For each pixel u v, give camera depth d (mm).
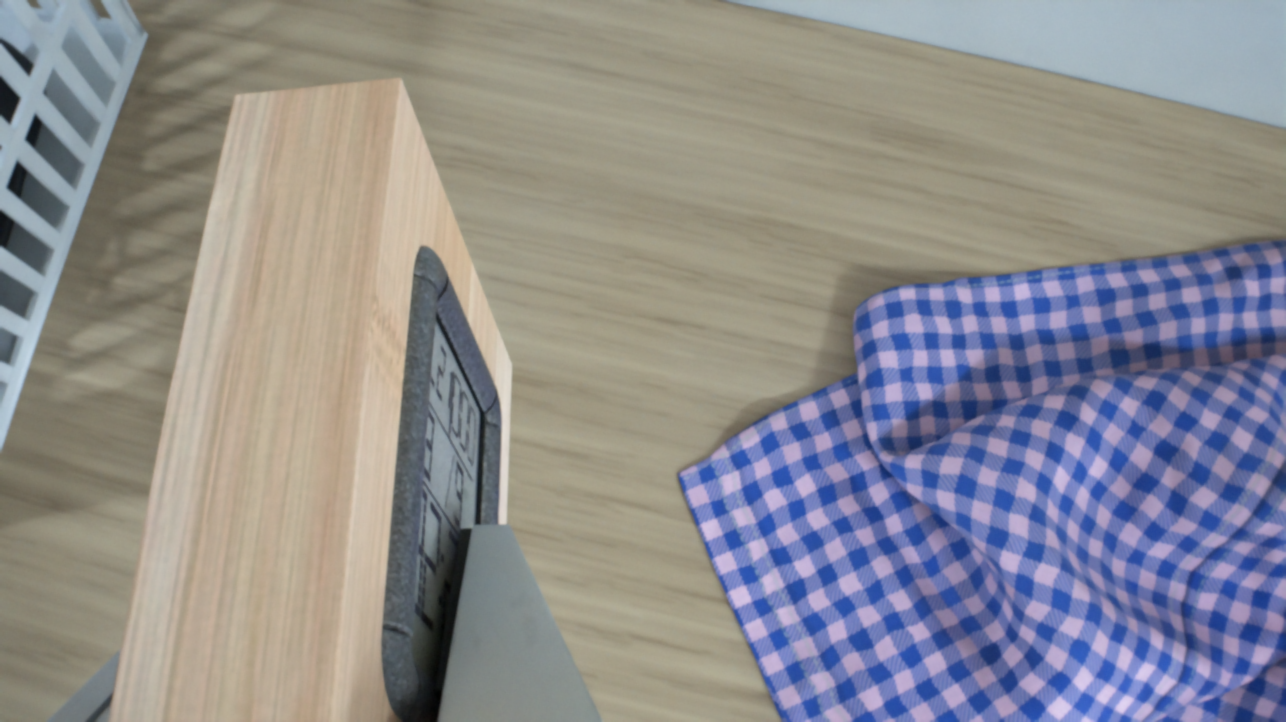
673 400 388
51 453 385
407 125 160
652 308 397
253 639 118
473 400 193
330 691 114
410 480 143
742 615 367
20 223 372
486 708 137
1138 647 333
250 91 420
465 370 183
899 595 359
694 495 378
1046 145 412
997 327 389
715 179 409
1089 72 416
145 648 118
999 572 339
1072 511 346
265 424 131
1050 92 418
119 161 414
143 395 390
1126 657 331
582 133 414
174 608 120
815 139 413
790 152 412
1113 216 405
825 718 355
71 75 381
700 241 403
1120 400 355
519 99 418
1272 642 352
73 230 404
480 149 413
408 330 153
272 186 149
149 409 389
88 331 396
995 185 408
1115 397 355
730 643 367
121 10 404
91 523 378
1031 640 334
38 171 374
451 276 181
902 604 358
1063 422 349
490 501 190
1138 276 394
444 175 411
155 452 385
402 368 149
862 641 359
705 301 397
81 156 400
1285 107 403
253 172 151
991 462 341
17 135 356
